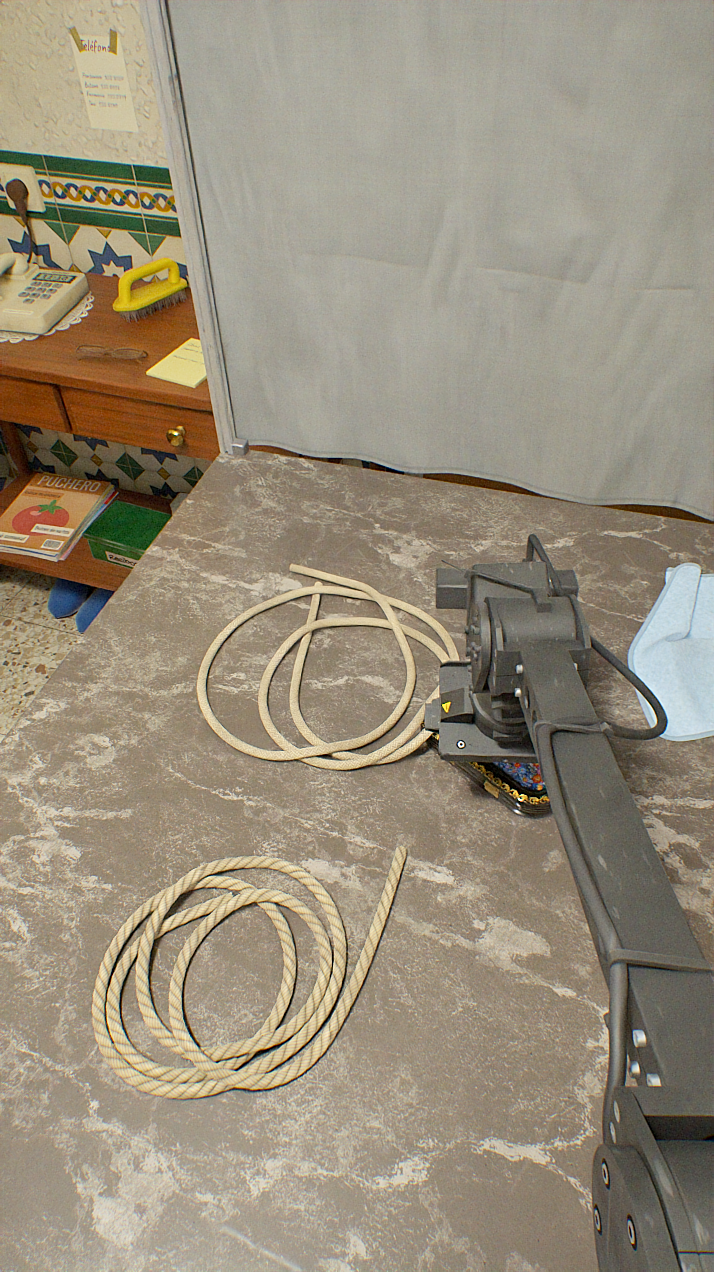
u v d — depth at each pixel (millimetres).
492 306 1014
